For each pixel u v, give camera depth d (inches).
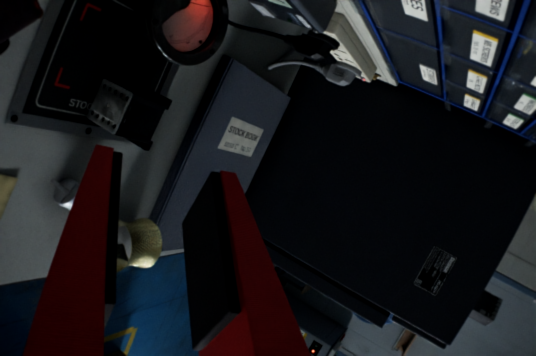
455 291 24.56
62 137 14.85
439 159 25.36
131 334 98.86
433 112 25.59
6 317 60.91
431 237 25.38
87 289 2.21
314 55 17.01
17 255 15.28
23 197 14.44
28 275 16.23
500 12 9.74
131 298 91.63
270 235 30.04
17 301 61.80
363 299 27.35
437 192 25.34
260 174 30.55
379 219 26.84
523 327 138.09
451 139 25.07
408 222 26.04
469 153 24.57
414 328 25.65
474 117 24.49
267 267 2.96
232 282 2.79
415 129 26.05
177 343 125.94
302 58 28.38
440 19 12.34
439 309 24.92
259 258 2.98
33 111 13.12
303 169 29.18
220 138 23.17
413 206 25.94
